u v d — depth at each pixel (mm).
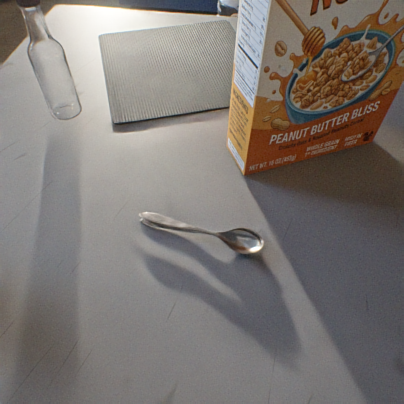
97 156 507
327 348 345
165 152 512
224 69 639
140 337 351
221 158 505
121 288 382
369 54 397
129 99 584
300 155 491
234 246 406
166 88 603
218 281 387
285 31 340
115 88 602
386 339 351
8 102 582
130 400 318
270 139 445
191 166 495
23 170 489
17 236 423
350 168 492
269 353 342
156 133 537
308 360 338
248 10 355
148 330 355
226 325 358
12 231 428
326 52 375
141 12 779
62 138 530
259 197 460
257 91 382
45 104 579
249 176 483
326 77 400
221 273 393
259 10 335
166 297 376
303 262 402
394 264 401
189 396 320
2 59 2044
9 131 538
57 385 325
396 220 438
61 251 411
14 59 661
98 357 340
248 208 449
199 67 643
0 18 2342
